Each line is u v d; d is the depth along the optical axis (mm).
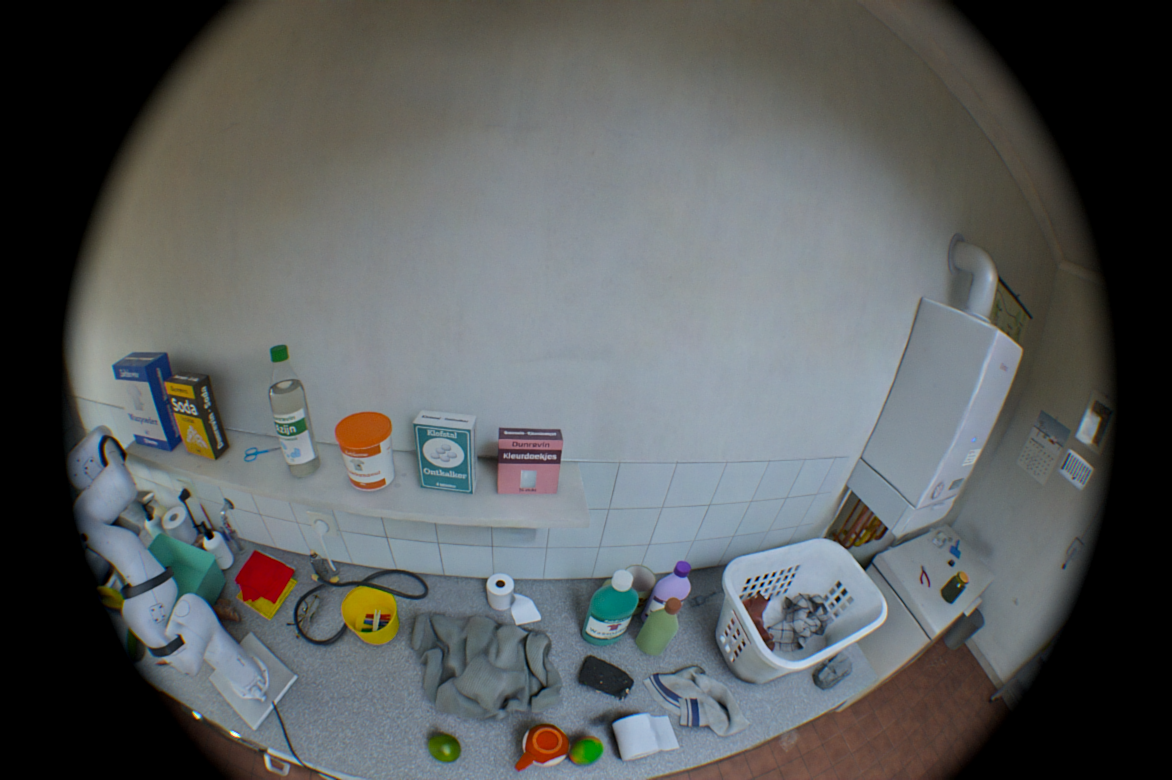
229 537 771
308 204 498
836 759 917
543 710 642
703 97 532
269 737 343
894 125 568
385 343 648
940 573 1099
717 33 467
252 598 636
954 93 498
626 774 508
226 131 367
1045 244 827
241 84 329
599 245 639
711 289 709
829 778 829
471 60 448
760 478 971
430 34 405
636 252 655
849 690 655
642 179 595
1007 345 581
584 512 688
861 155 605
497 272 631
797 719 606
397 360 667
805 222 669
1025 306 968
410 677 640
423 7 372
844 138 585
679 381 790
